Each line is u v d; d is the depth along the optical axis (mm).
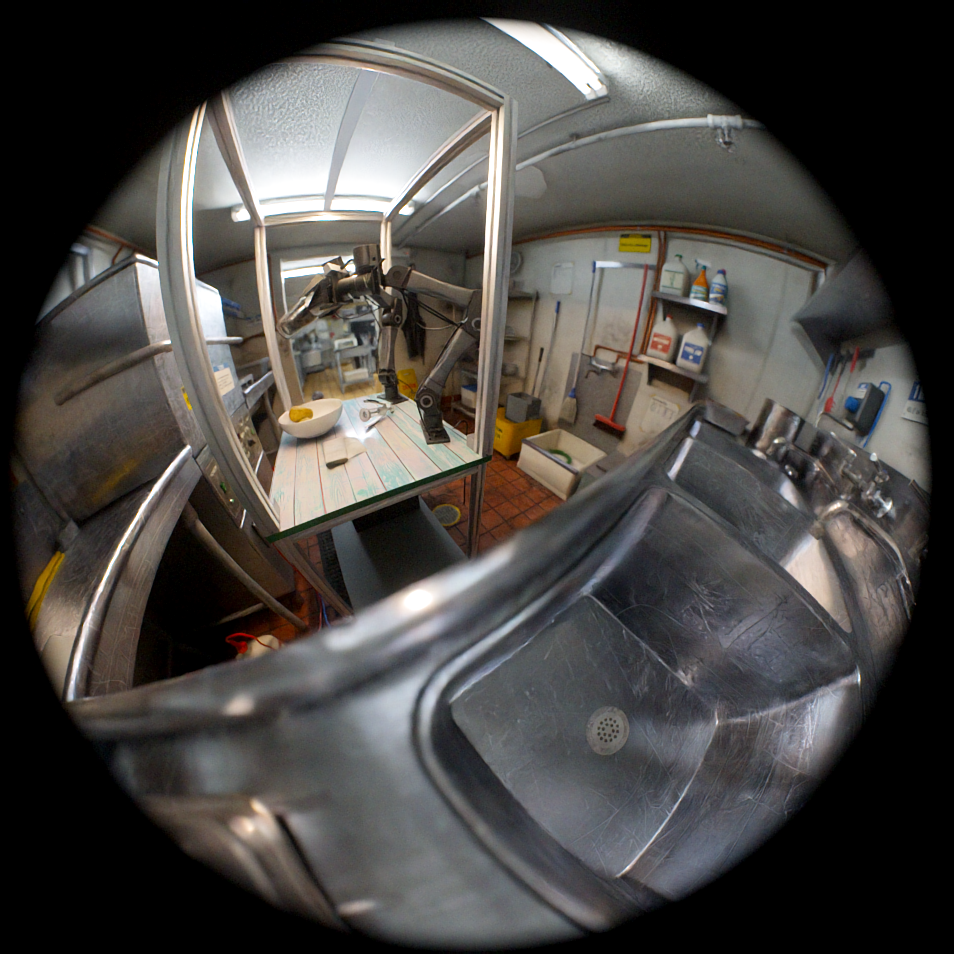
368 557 914
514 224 1196
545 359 1891
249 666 63
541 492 1687
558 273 1376
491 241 311
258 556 613
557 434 2019
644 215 610
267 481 900
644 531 320
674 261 627
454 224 1258
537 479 1793
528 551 139
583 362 1592
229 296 1013
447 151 223
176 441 302
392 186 663
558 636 393
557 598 169
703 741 146
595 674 322
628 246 855
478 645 129
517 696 304
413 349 2383
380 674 107
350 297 446
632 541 342
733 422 626
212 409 202
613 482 202
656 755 165
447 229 1355
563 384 1842
